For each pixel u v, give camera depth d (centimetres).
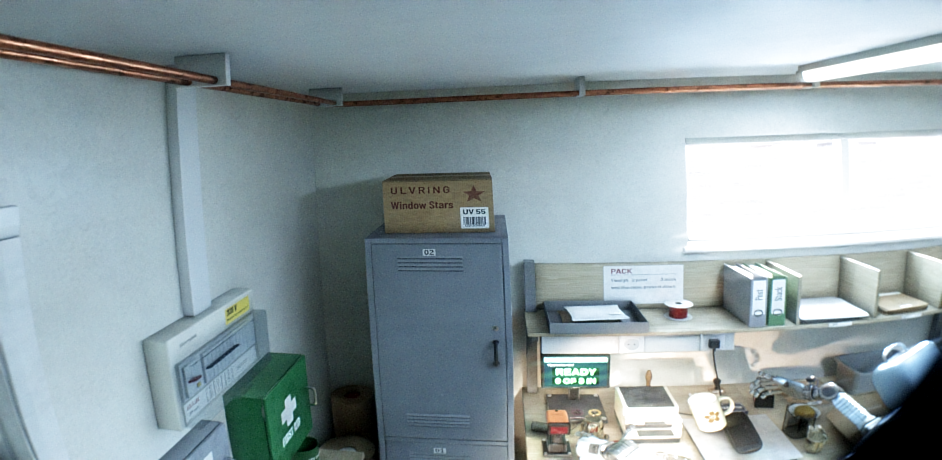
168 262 113.2
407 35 93.3
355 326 210.0
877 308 153.9
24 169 77.1
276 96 146.7
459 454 157.1
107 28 76.5
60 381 78.3
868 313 157.3
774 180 478.9
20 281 72.5
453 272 156.7
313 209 207.7
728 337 163.7
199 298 119.0
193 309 116.1
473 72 152.9
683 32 97.6
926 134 183.1
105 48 92.2
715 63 147.3
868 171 463.4
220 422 116.7
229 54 106.2
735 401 171.1
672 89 170.2
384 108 206.8
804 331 182.4
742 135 186.0
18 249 72.9
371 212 208.3
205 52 102.5
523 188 198.8
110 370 90.7
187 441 107.0
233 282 141.3
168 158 116.2
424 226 166.4
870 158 463.0
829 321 157.5
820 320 158.0
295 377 147.2
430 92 203.9
